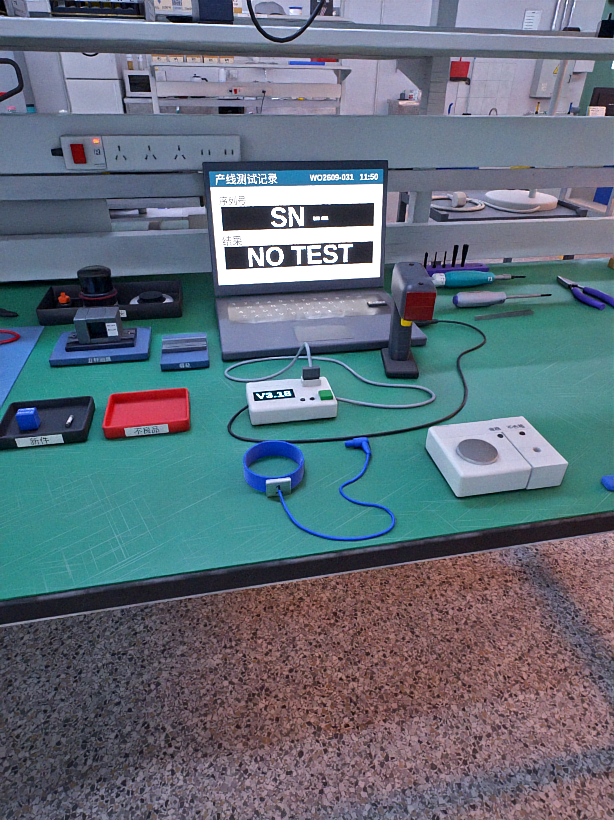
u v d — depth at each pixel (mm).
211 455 595
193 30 652
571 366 793
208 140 905
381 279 1010
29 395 698
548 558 1505
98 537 488
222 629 1297
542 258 4007
